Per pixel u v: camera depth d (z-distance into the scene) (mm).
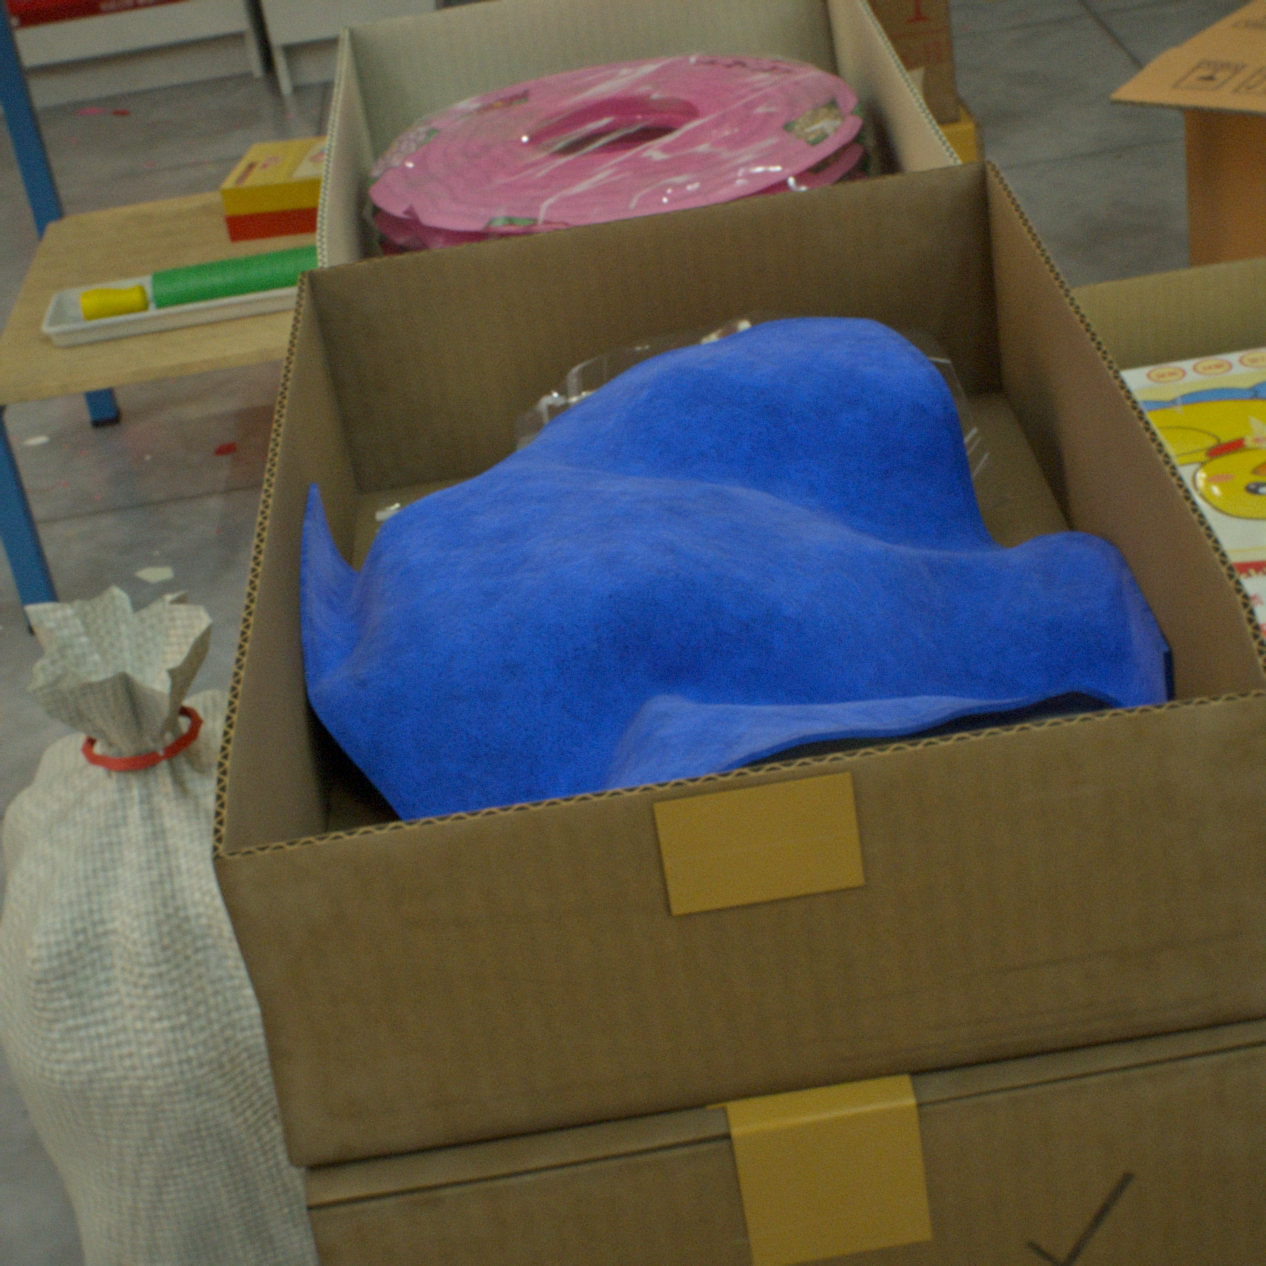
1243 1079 625
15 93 2639
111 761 1362
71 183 3688
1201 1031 626
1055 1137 628
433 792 735
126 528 2588
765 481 835
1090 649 758
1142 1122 629
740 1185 626
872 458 839
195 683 2270
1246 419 1331
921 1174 630
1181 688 707
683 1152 620
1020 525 868
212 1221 1336
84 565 2524
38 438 2836
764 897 595
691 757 680
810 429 837
